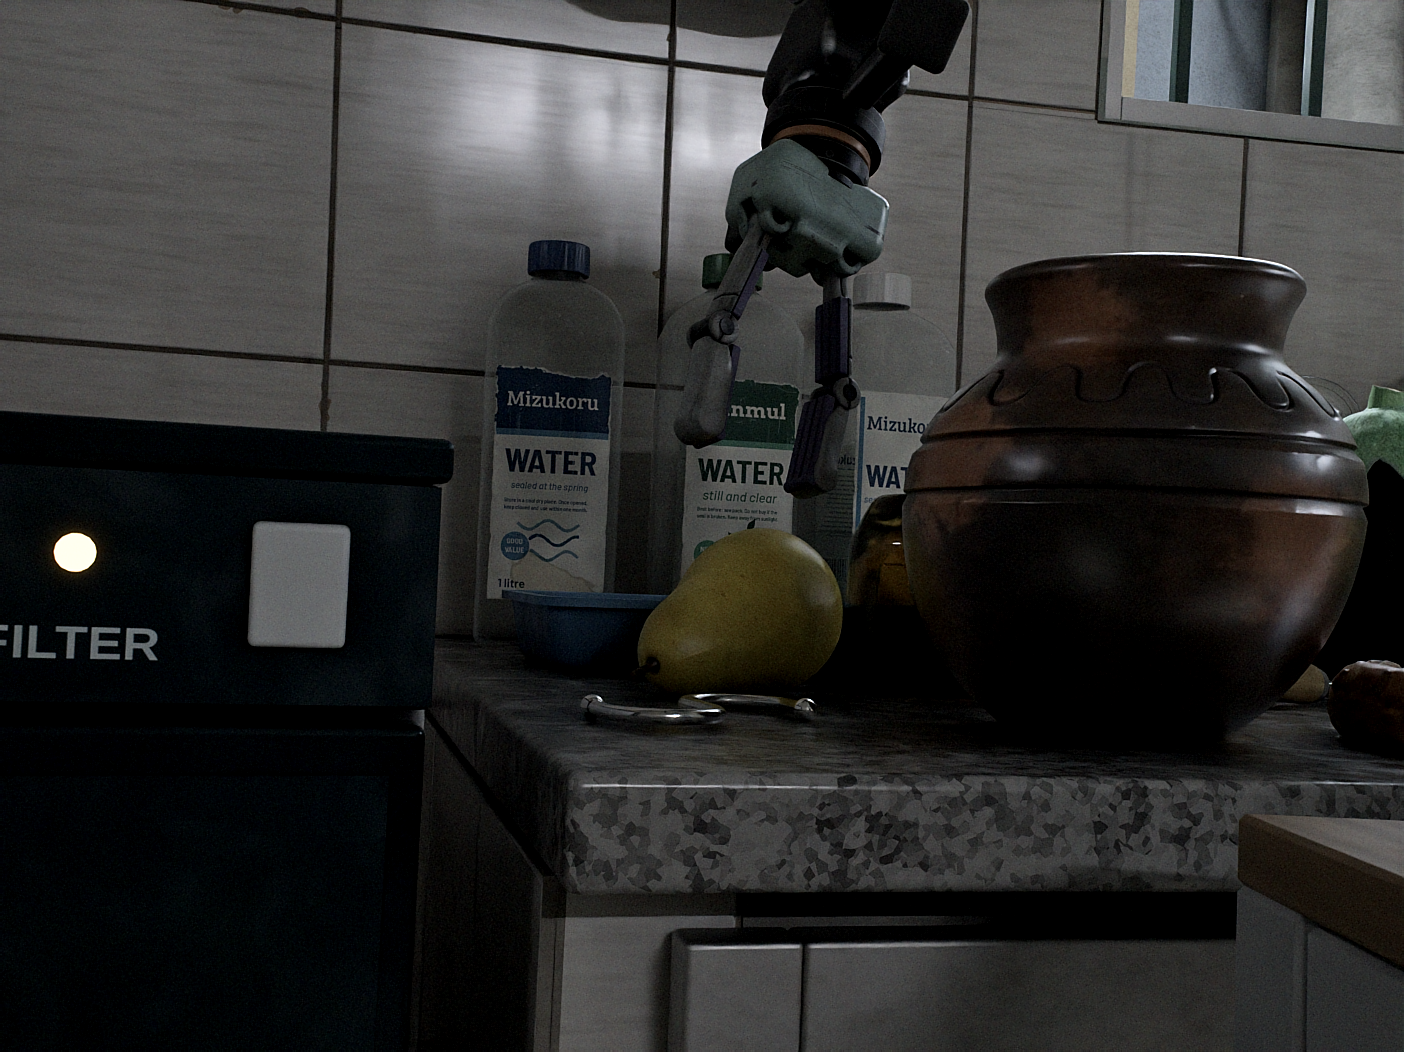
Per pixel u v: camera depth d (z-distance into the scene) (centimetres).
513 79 98.0
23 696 40.1
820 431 57.3
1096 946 44.1
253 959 41.4
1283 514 47.9
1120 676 49.1
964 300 105.2
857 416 92.5
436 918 71.2
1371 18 349.7
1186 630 48.1
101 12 92.4
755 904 44.2
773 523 89.9
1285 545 48.1
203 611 41.2
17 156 91.2
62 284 91.7
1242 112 113.5
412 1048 79.3
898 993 42.7
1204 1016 44.9
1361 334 112.4
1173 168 109.0
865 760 44.1
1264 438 48.2
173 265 93.1
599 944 42.8
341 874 41.9
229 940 41.3
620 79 99.6
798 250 58.8
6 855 40.0
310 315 95.0
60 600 40.3
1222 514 47.4
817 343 59.6
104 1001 40.5
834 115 58.7
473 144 97.4
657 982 43.1
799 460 57.5
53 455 40.2
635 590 99.6
